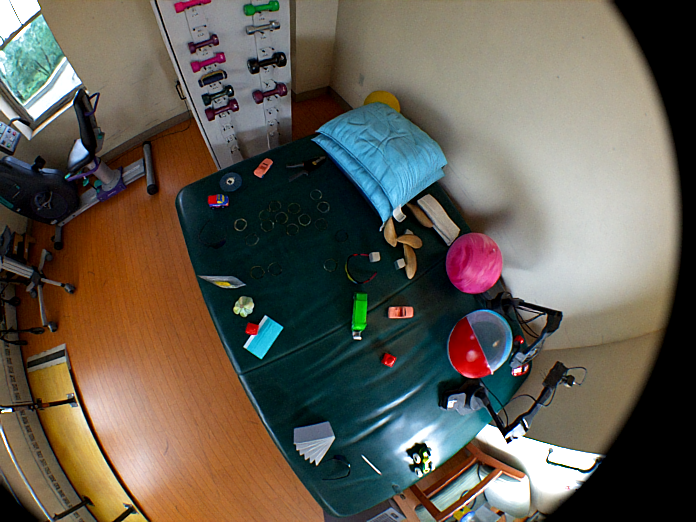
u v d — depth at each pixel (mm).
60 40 807
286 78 1267
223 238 1119
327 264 1061
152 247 1630
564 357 579
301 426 757
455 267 864
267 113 1428
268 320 957
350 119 973
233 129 1415
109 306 1423
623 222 273
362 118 965
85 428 909
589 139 380
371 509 589
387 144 893
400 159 867
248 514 756
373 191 974
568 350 586
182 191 1237
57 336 1261
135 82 1558
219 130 1395
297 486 901
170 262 1582
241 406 1179
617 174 274
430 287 997
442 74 1030
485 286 770
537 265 858
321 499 565
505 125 815
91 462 748
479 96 882
